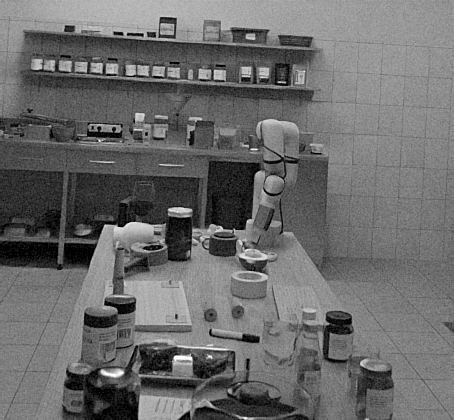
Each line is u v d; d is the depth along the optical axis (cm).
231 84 590.6
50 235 540.2
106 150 537.2
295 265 270.5
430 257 624.7
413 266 604.0
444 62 630.9
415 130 626.7
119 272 229.3
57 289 492.6
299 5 620.1
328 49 621.5
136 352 181.6
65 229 564.1
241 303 225.4
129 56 605.1
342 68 622.1
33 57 597.6
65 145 534.5
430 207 626.0
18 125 559.4
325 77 620.5
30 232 548.8
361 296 517.5
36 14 598.9
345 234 618.2
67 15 601.3
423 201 625.6
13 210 592.6
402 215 623.4
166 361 173.6
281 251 288.9
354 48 623.7
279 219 550.5
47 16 599.7
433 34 630.7
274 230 296.0
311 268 267.9
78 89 600.4
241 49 614.3
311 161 554.1
